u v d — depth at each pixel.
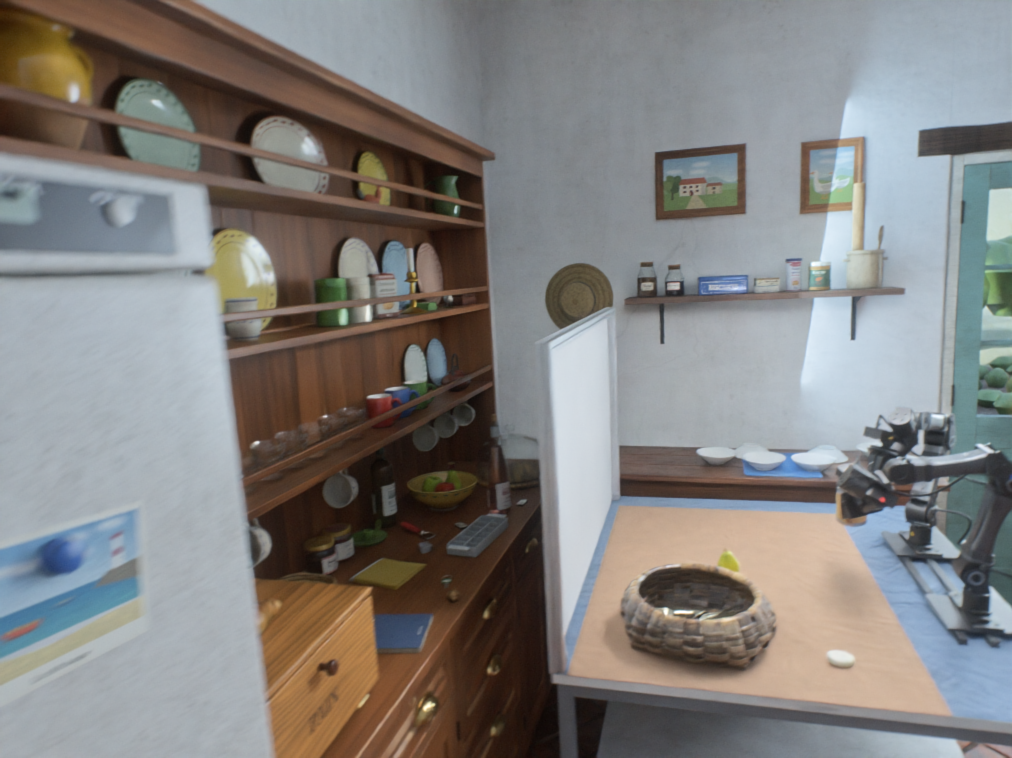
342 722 1.214
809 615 1.870
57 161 0.970
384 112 1.883
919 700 1.491
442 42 2.964
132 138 1.337
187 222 0.585
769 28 3.063
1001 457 1.680
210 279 0.609
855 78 3.001
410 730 1.438
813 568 2.152
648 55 3.224
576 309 3.399
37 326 0.450
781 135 3.121
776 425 3.339
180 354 0.571
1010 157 2.893
